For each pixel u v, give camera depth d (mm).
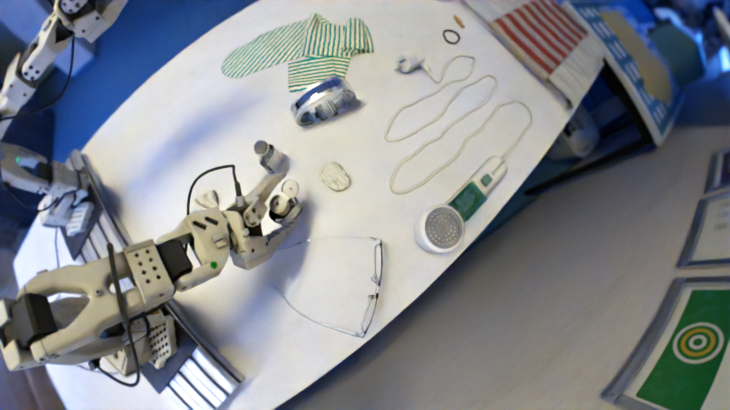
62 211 278
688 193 245
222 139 400
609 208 502
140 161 392
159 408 306
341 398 483
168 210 376
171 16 1553
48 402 521
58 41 126
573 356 231
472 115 417
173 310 330
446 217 326
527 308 419
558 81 412
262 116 409
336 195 385
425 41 449
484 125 408
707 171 217
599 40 502
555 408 182
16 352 64
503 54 452
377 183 389
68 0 101
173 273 181
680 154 353
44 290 99
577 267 409
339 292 358
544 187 1114
